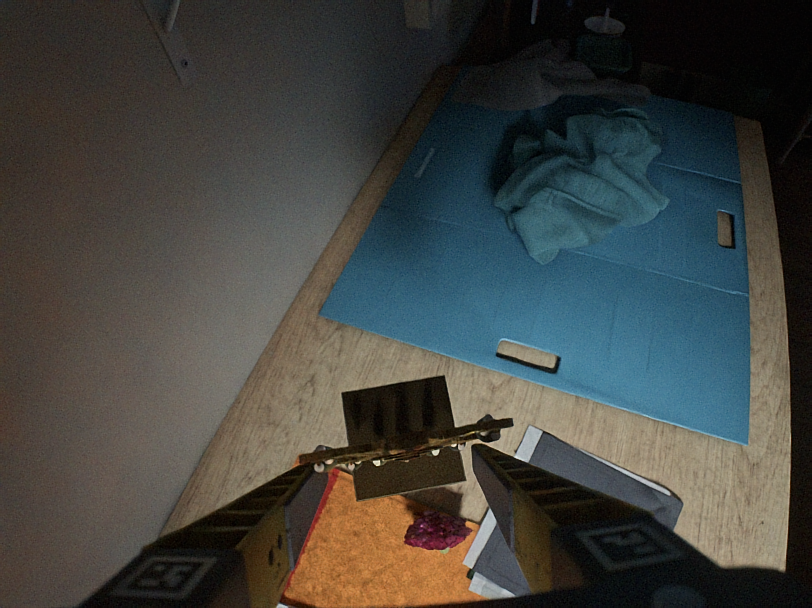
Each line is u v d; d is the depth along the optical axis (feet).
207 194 1.428
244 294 1.775
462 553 1.449
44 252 0.956
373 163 2.575
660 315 1.815
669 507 1.431
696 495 1.454
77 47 0.874
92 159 1.008
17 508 1.010
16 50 0.752
